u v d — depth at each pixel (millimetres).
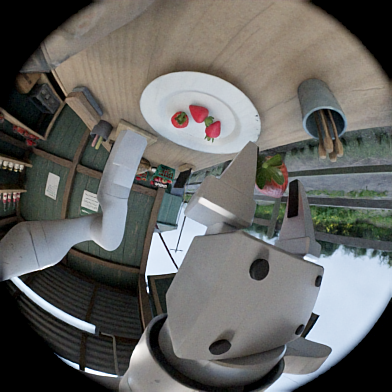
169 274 1266
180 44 66
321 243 4285
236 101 123
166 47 69
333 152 62
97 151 973
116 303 823
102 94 143
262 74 84
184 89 123
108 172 254
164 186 849
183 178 502
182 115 177
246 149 68
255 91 111
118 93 146
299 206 69
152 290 917
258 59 67
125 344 352
